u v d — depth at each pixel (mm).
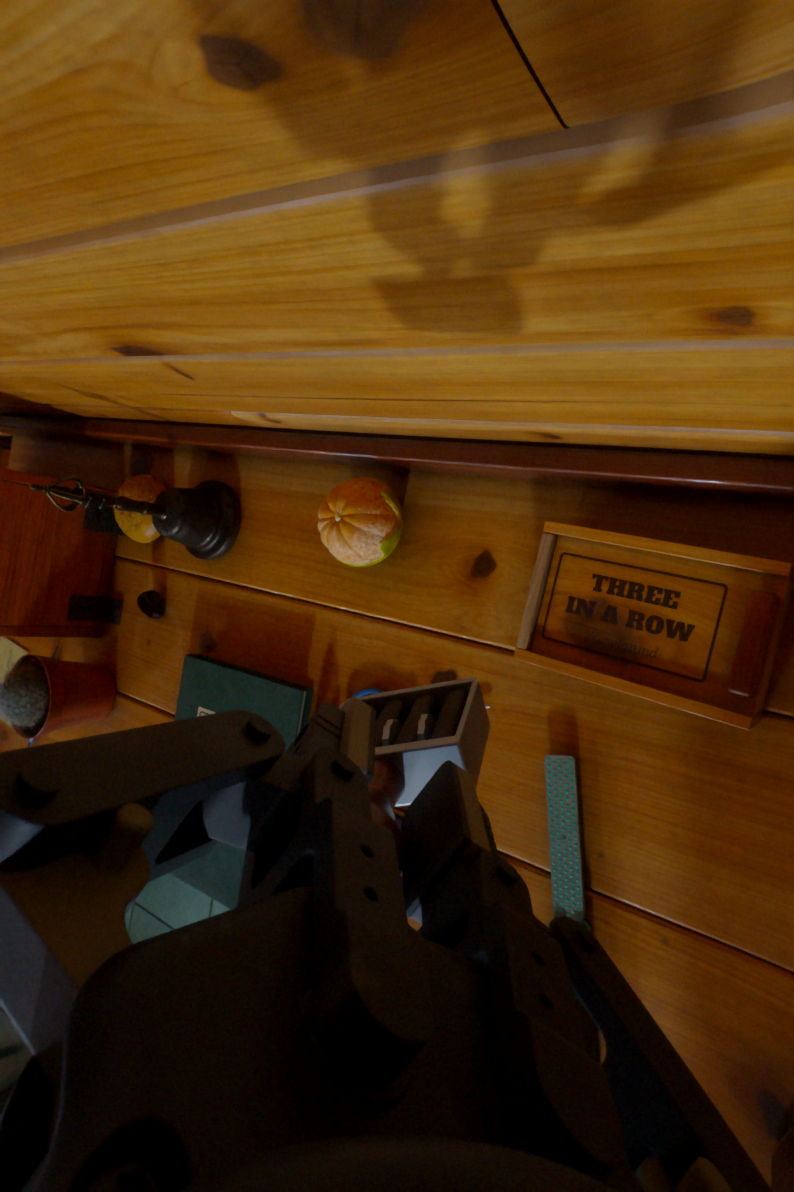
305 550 659
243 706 661
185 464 763
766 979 427
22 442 955
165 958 74
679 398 331
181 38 144
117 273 293
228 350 389
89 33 149
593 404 368
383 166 187
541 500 532
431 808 171
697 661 425
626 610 451
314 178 190
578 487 516
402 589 595
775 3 117
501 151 168
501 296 248
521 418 426
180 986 72
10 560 722
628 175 163
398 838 163
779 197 161
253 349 378
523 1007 95
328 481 650
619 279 219
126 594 803
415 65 139
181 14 138
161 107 168
